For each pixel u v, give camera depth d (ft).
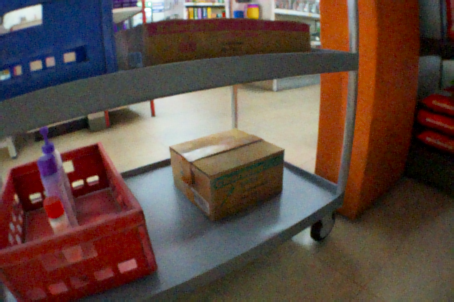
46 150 1.844
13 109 0.756
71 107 0.886
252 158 2.183
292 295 1.906
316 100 7.725
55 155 1.881
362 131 2.348
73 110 0.894
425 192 2.943
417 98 3.818
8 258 1.007
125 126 6.284
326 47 2.431
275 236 1.814
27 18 18.760
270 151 2.287
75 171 2.333
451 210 2.476
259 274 2.160
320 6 2.315
